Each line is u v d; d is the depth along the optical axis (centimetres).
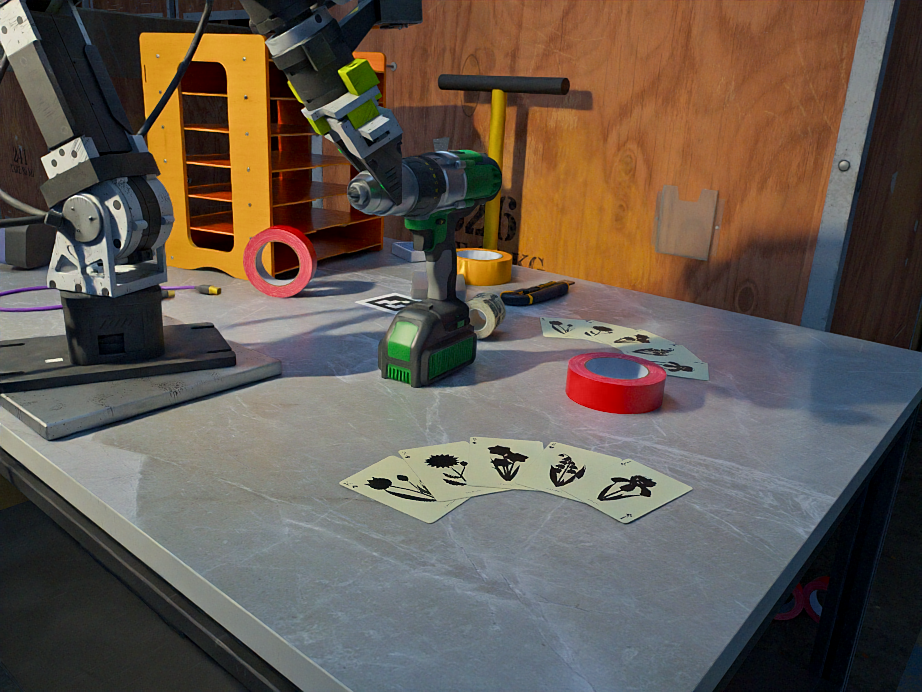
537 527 51.7
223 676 101.9
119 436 61.7
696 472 60.8
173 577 47.3
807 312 119.0
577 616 42.9
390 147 60.2
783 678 106.9
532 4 137.7
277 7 57.4
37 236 112.8
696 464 62.2
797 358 90.8
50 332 86.0
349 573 45.7
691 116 124.0
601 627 42.1
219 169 460.9
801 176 115.4
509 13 141.1
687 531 52.2
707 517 54.1
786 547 50.9
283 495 54.1
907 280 181.1
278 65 60.7
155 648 106.3
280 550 47.6
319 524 50.7
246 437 62.7
